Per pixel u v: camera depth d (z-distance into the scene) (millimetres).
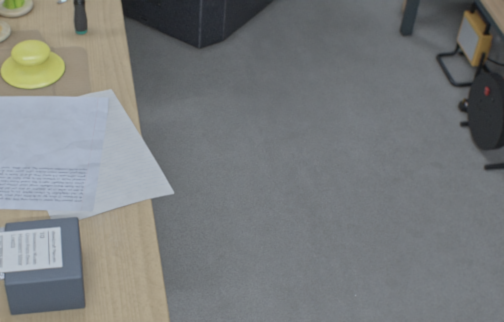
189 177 2539
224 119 2727
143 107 2771
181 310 2191
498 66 2921
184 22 2958
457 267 2290
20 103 1578
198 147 2633
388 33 3062
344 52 2981
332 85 2849
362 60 2948
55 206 1398
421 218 2418
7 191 1424
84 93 1605
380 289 2238
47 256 1224
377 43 3018
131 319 1238
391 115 2738
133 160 1475
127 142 1509
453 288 2239
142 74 2895
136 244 1341
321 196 2481
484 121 2536
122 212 1390
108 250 1332
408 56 2963
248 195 2485
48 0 1836
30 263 1215
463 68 2914
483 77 2520
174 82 2863
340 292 2231
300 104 2779
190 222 2409
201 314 2182
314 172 2552
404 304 2203
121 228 1365
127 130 1532
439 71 2902
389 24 3102
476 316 2175
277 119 2726
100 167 1464
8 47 1710
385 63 2935
